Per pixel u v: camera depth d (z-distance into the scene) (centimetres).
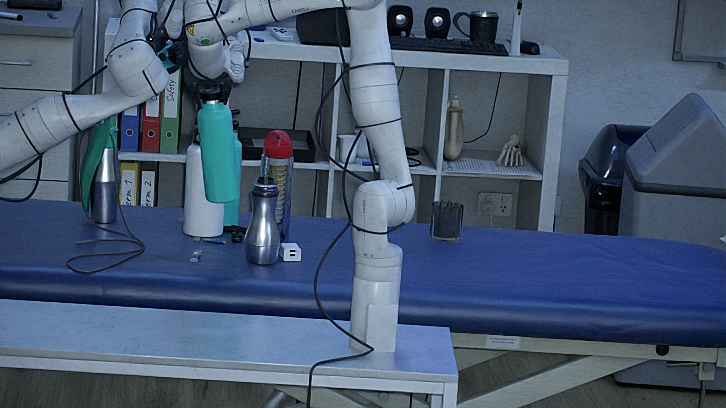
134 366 345.3
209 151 387.9
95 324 361.3
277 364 345.5
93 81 613.8
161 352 347.2
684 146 531.9
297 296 383.7
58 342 348.7
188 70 375.3
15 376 519.9
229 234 420.1
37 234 408.6
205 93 384.0
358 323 356.4
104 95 348.5
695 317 387.4
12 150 345.6
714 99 646.1
